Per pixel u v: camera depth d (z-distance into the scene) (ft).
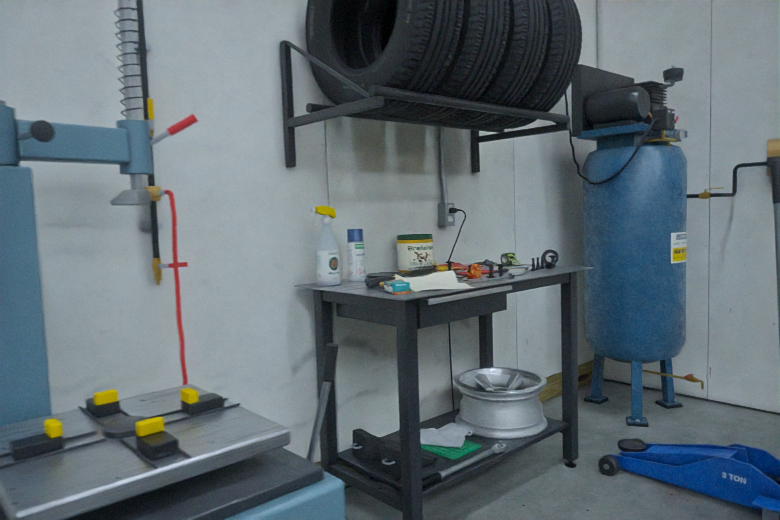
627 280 9.680
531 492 7.634
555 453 8.820
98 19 5.721
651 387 11.671
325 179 7.587
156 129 6.131
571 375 8.177
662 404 10.676
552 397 11.352
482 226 9.734
